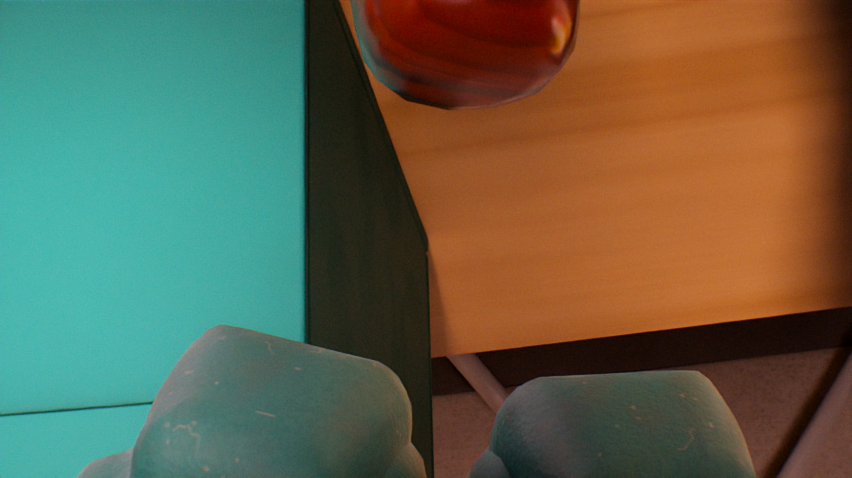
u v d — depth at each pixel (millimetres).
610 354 2553
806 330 2510
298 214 346
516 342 516
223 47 361
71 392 339
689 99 426
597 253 479
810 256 482
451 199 457
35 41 368
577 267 484
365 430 150
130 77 361
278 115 354
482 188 454
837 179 453
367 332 389
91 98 361
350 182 387
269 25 361
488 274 486
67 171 356
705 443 150
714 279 490
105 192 353
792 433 2467
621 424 151
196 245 346
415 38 275
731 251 479
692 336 2539
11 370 342
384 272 413
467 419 2563
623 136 437
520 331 511
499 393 2252
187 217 349
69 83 363
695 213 464
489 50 276
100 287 346
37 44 367
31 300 347
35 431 333
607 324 509
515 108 427
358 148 398
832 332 2502
